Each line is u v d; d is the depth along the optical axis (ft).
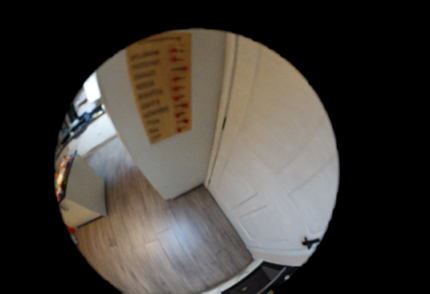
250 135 1.485
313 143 0.564
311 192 0.723
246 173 1.963
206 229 3.711
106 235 2.989
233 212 3.237
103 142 6.623
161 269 2.586
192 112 1.610
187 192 4.649
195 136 2.128
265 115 1.055
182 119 1.581
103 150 6.395
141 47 0.354
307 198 0.797
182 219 3.936
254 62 0.626
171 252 3.095
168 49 0.542
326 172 0.456
